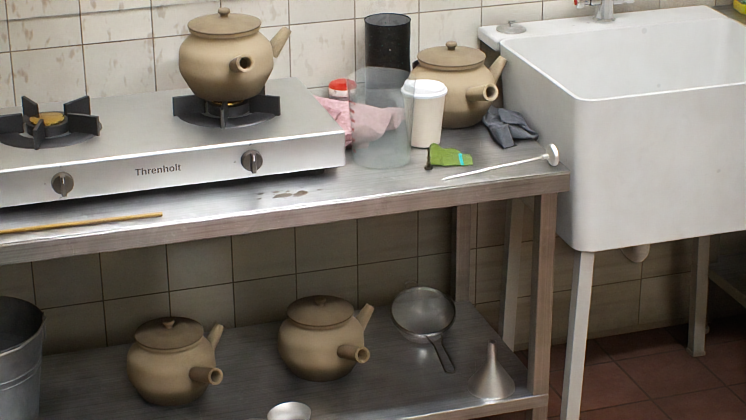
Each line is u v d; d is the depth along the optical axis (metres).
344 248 3.616
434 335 3.439
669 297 3.956
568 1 3.553
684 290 3.962
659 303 3.953
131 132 2.995
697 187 3.178
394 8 3.429
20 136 2.968
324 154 3.001
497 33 3.437
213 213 2.865
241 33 2.986
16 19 3.183
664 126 3.088
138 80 3.311
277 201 2.916
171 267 3.499
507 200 3.538
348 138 3.154
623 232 3.169
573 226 3.158
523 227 3.743
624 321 3.940
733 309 4.036
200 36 2.992
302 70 3.418
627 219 3.158
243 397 3.273
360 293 3.674
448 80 3.225
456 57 3.241
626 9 3.607
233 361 3.420
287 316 3.637
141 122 3.047
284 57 3.393
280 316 3.631
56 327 3.468
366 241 3.626
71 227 2.810
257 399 3.265
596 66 3.484
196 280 3.530
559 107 3.112
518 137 3.196
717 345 3.892
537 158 3.058
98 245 2.807
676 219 3.196
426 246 3.681
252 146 2.949
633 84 3.527
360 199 2.935
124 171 2.889
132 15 3.254
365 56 3.352
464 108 3.233
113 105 3.143
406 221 3.639
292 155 2.981
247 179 3.020
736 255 3.914
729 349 3.872
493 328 3.826
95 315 3.486
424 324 3.542
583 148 3.062
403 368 3.384
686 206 3.190
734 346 3.886
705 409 3.601
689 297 3.975
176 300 3.534
